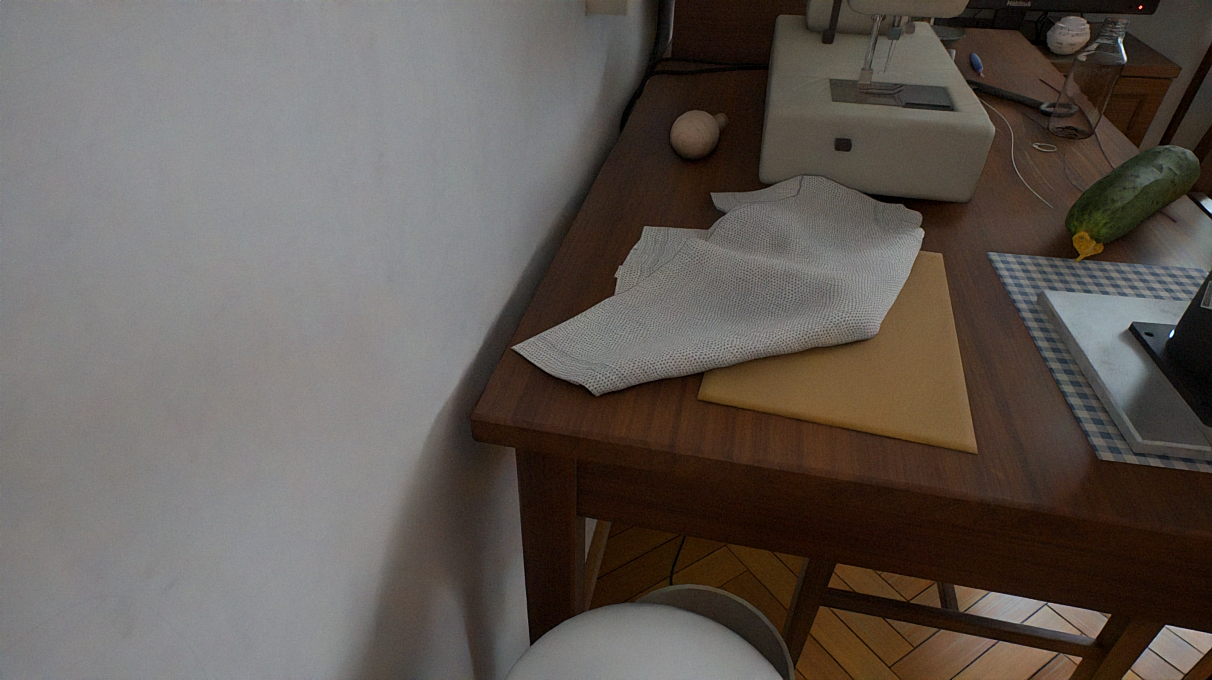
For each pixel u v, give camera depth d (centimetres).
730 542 49.1
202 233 22.3
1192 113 213.5
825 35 65.5
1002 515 38.5
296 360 28.3
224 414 24.6
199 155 21.8
